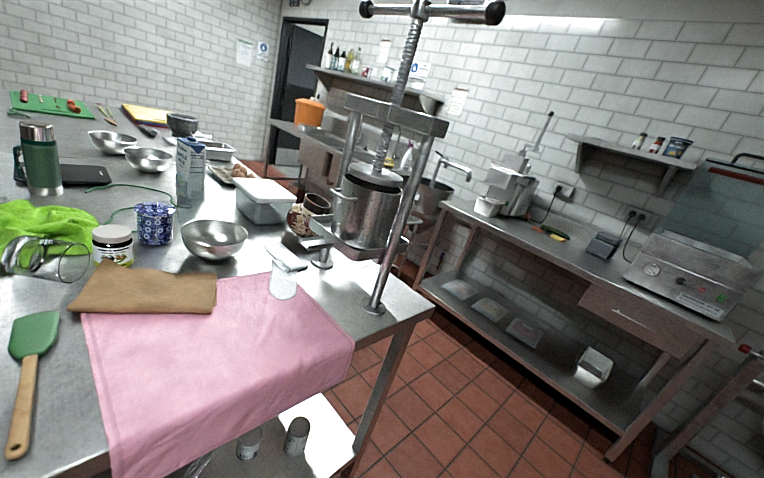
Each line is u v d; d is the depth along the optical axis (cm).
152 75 387.1
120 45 356.6
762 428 170.9
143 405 45.2
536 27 226.2
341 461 109.9
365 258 72.5
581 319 225.6
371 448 139.7
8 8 295.9
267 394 55.3
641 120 192.1
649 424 201.2
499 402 184.3
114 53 356.4
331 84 387.6
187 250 83.1
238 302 70.0
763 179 142.5
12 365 45.5
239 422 53.7
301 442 104.2
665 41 181.3
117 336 54.2
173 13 373.7
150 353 53.0
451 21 270.6
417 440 149.0
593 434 181.2
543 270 239.9
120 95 376.1
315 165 321.3
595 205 212.8
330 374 67.0
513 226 204.9
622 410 172.8
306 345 63.8
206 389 49.8
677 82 179.7
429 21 285.2
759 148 161.6
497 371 208.5
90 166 110.3
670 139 174.6
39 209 76.9
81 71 345.9
